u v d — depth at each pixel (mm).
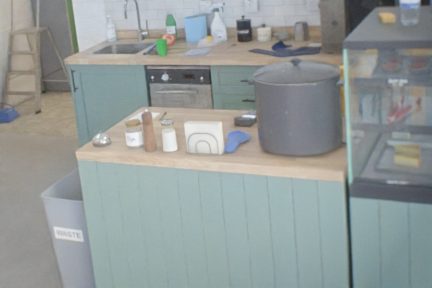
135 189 2991
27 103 7440
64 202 3302
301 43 4616
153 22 5335
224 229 2840
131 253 3098
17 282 3838
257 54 4458
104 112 5033
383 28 2525
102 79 4962
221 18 5069
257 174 2700
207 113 3389
